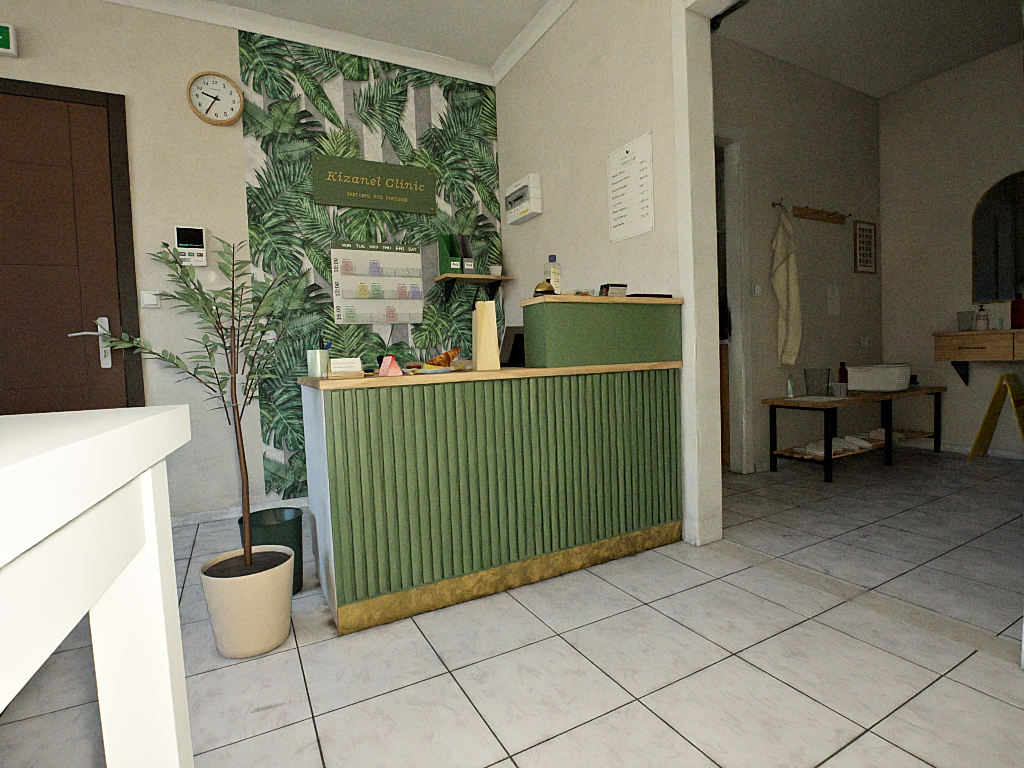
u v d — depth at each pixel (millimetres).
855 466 3278
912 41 3107
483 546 1690
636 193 2273
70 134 2339
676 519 2116
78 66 2353
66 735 1101
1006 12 2828
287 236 2809
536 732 1077
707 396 2070
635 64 2228
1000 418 3333
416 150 3137
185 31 2551
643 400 2004
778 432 3372
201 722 1138
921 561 1819
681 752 1003
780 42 3097
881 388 3312
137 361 2493
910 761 946
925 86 3576
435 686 1245
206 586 1369
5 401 2257
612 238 2434
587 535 1889
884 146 3838
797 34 3019
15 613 244
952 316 3535
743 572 1808
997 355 3070
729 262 3216
